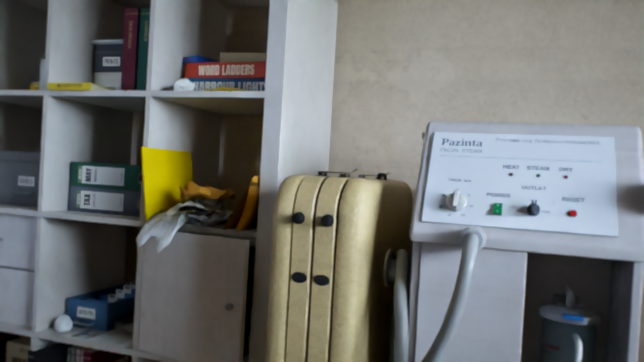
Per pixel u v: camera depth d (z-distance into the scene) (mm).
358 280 1140
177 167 1639
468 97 1670
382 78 1755
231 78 1577
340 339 1135
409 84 1727
